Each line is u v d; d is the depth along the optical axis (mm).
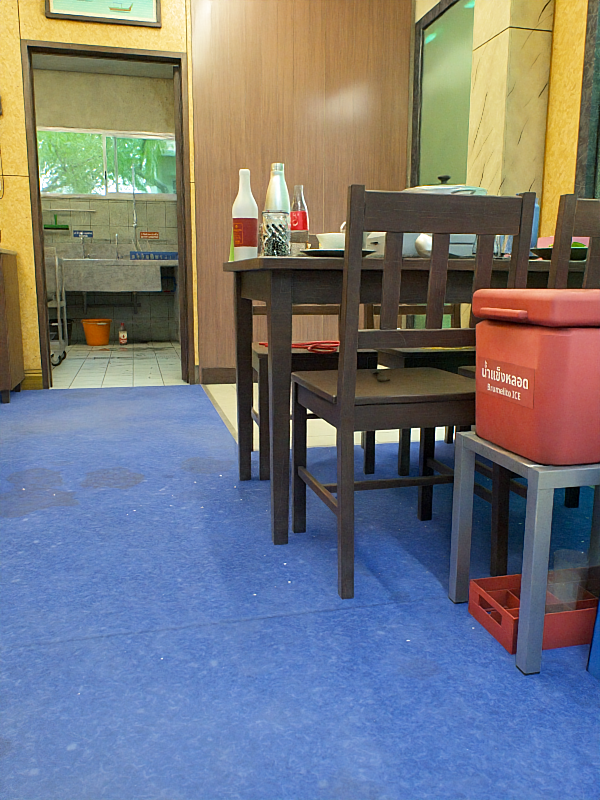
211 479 2386
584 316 1125
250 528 1921
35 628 1368
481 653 1286
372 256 2082
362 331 1416
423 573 1633
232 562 1691
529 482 1175
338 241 1715
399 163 4577
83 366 5403
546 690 1171
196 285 4396
